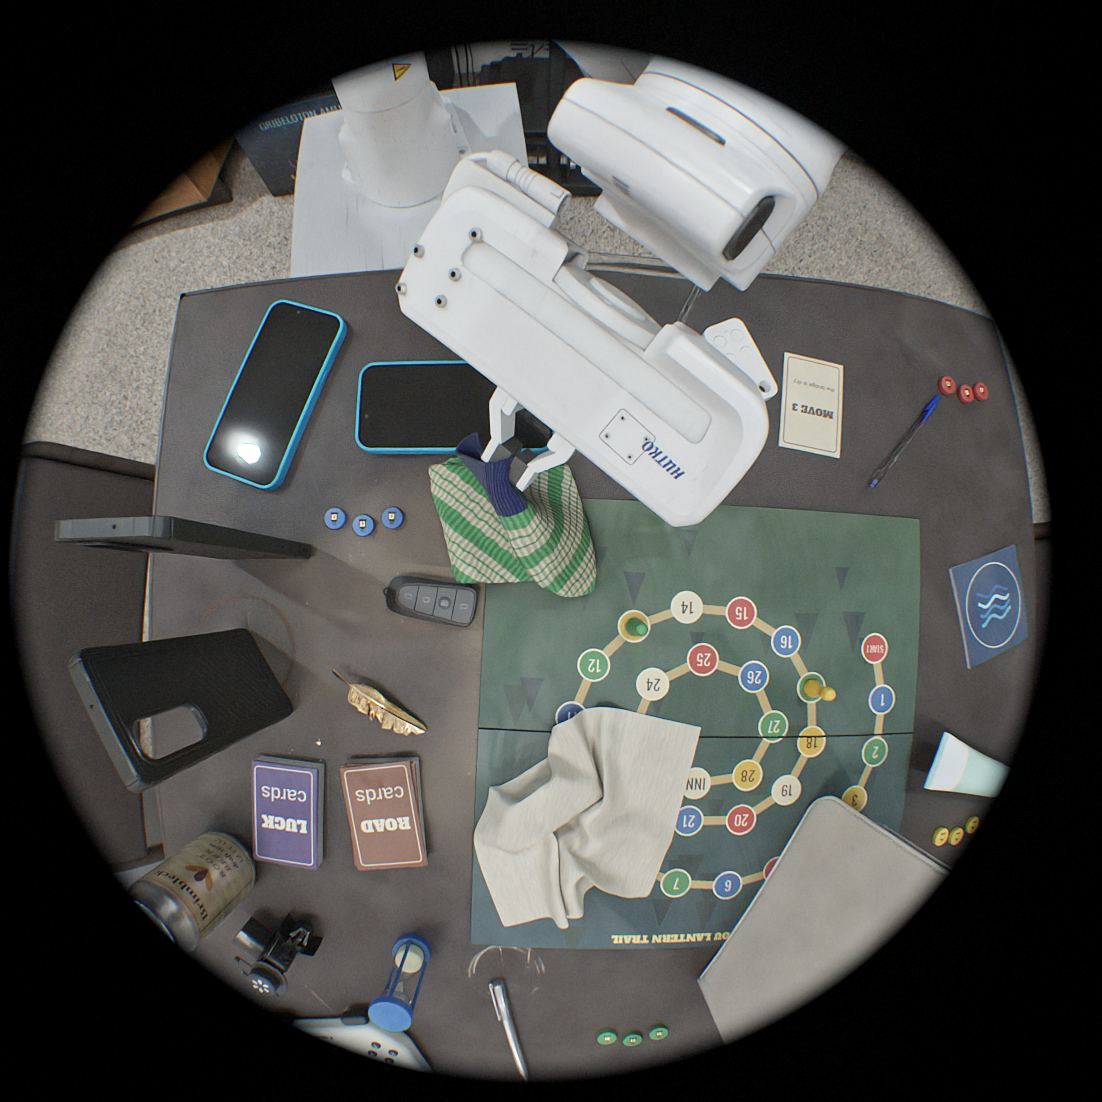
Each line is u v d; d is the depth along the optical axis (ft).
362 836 1.121
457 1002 1.132
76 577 1.248
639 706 1.173
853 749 1.162
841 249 3.704
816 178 0.451
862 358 1.237
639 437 0.707
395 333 1.246
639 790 1.156
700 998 1.128
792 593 1.188
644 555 1.196
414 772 1.136
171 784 1.172
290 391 1.206
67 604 1.222
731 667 1.178
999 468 1.217
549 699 1.175
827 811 1.078
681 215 0.374
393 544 1.210
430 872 1.158
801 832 1.120
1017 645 1.183
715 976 1.070
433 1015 1.129
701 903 1.139
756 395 0.605
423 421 1.198
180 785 1.172
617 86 0.379
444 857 1.160
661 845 1.134
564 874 1.065
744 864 1.145
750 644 1.181
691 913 1.138
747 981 0.961
